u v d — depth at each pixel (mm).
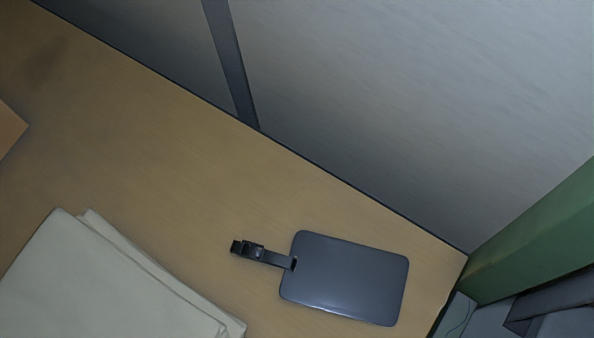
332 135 522
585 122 269
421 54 317
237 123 492
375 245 436
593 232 219
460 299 437
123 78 523
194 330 330
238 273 432
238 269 433
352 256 428
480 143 363
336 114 474
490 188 410
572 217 220
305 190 460
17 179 480
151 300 340
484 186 414
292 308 417
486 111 325
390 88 377
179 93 511
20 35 564
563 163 316
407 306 413
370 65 366
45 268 352
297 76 454
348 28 342
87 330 331
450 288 417
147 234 450
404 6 287
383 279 420
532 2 224
